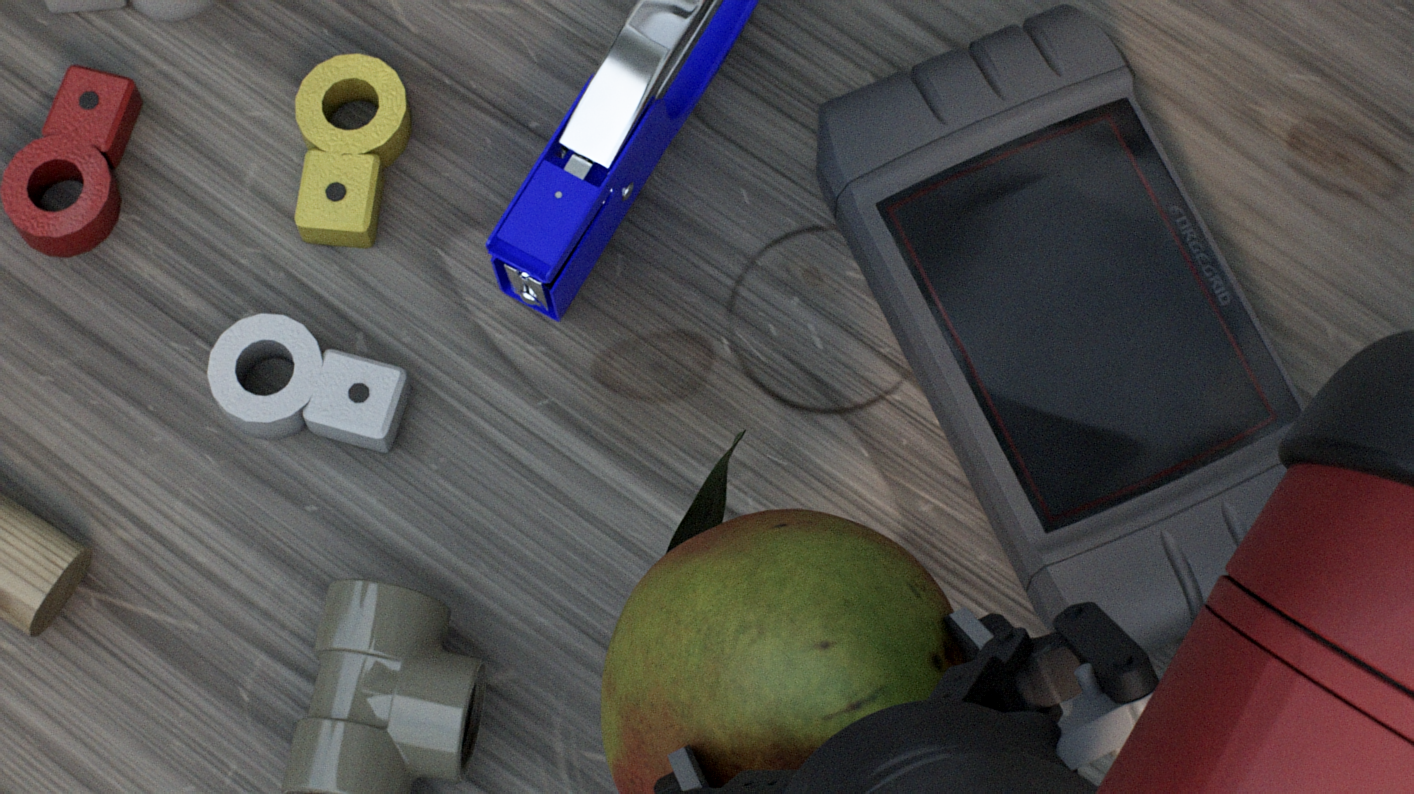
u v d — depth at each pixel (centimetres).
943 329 98.2
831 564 73.3
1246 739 41.8
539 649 98.3
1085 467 96.4
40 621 97.5
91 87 103.7
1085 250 99.1
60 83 106.0
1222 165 104.1
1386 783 40.5
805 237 103.4
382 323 102.5
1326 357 101.5
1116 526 95.5
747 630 72.7
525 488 100.3
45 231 101.8
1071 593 94.7
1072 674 69.3
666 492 100.1
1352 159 104.1
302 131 103.0
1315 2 106.4
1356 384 43.5
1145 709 45.0
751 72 105.7
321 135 102.9
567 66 105.9
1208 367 97.5
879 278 99.6
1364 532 41.9
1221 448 96.5
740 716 72.6
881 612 72.4
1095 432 96.8
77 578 98.8
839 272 102.9
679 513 99.9
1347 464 42.7
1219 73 105.4
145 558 99.6
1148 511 95.6
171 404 101.6
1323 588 41.9
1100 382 97.4
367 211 101.9
